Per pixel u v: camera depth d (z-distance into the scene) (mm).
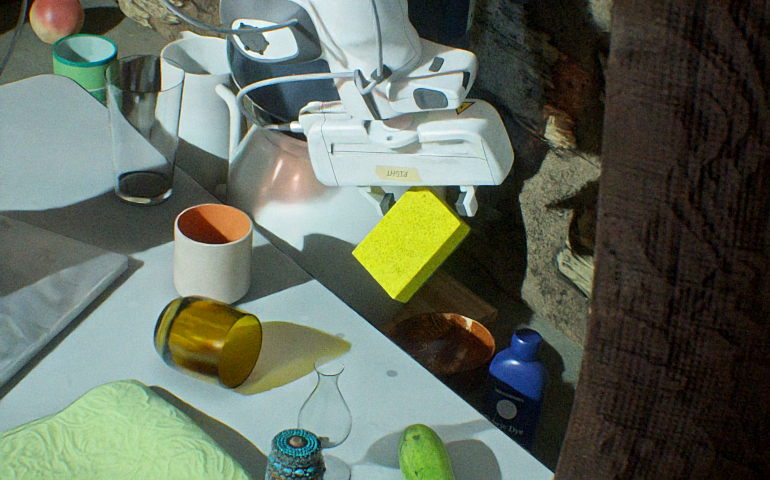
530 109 2102
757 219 377
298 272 1940
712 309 391
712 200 376
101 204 2024
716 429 408
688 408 406
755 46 353
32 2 2838
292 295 1903
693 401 405
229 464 1603
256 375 1784
